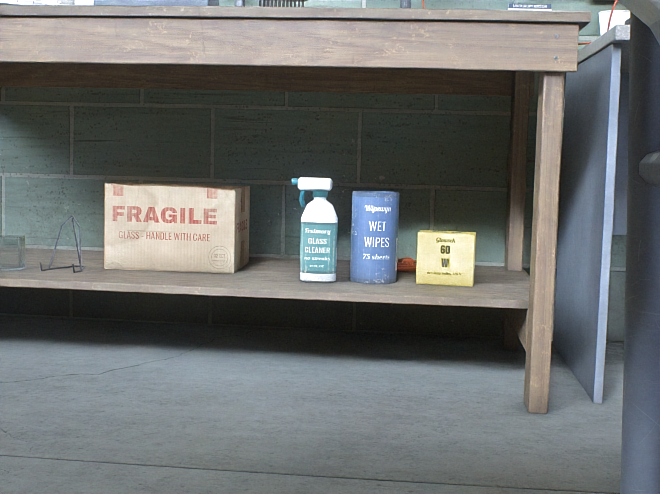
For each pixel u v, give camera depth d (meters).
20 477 1.394
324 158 2.603
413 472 1.470
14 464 1.451
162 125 2.642
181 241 2.199
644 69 0.479
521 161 2.391
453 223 2.582
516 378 2.126
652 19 0.303
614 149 1.874
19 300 2.730
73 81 2.583
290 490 1.376
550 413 1.836
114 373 2.067
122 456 1.507
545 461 1.540
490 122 2.547
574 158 2.292
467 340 2.558
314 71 2.513
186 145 2.640
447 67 1.772
